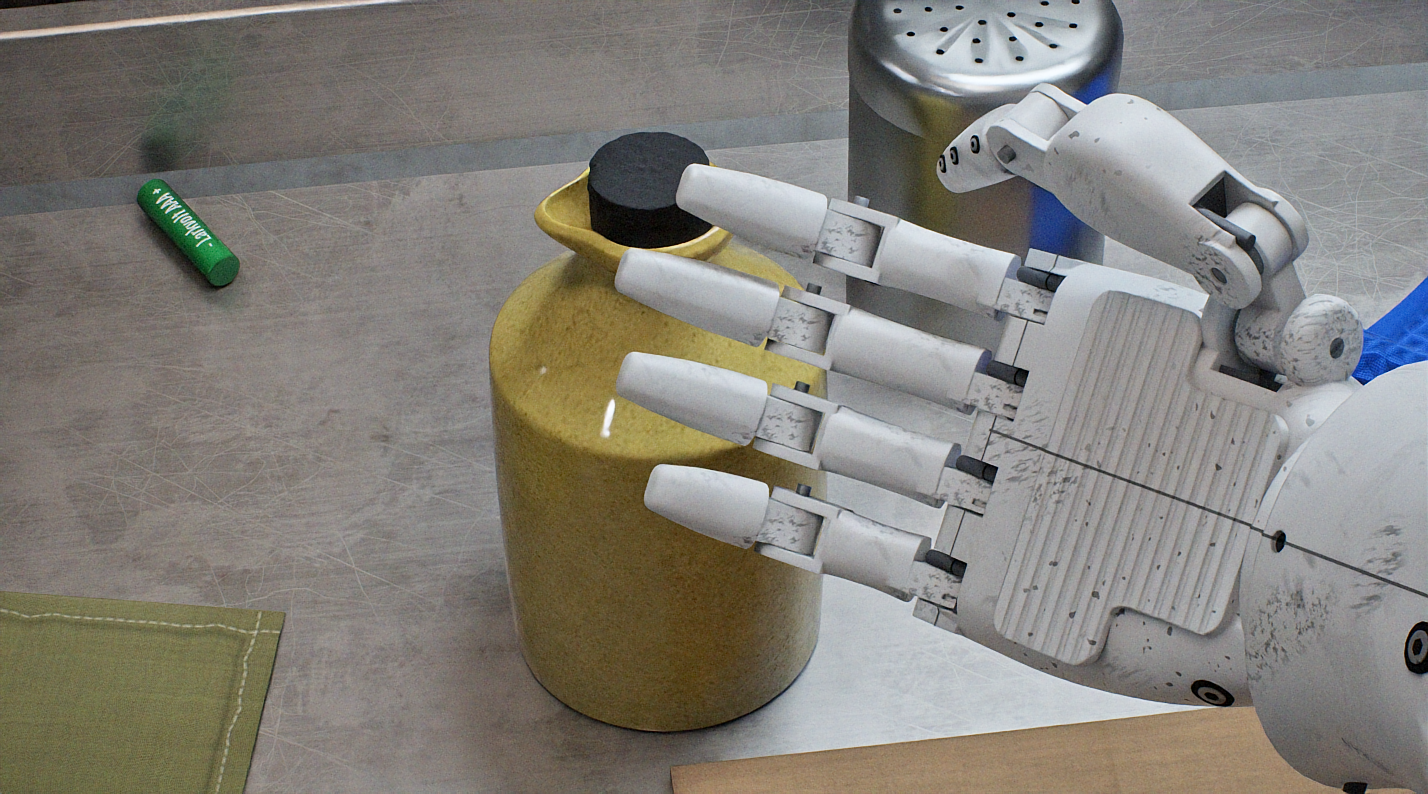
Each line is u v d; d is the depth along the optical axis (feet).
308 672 2.596
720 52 3.018
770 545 2.147
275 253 2.973
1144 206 1.895
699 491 2.123
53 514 2.730
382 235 2.989
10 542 2.706
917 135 2.646
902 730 2.543
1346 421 1.772
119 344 2.886
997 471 2.072
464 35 2.967
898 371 2.130
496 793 2.502
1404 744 1.653
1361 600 1.683
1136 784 2.480
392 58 2.975
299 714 2.563
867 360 2.136
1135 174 1.892
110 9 2.928
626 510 2.364
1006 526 2.046
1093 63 2.626
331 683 2.587
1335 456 1.753
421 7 2.939
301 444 2.788
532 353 2.373
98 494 2.747
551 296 2.383
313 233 2.993
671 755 2.528
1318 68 3.120
